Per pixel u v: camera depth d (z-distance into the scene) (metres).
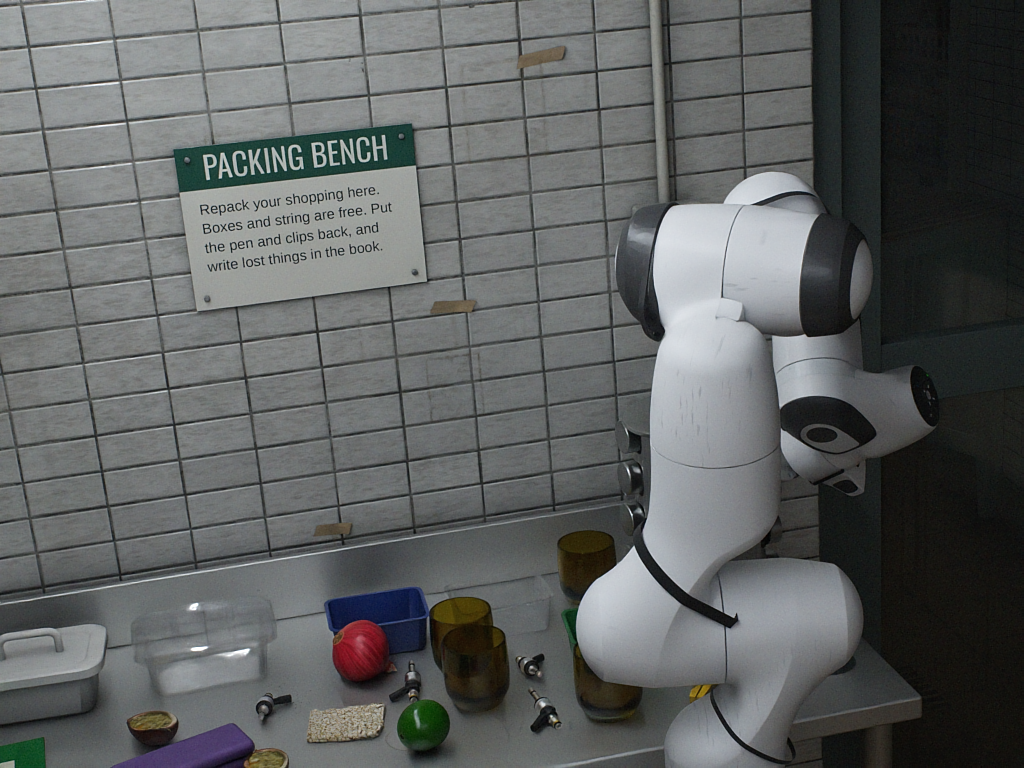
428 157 2.021
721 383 1.256
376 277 2.048
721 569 1.400
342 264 2.032
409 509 2.162
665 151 2.075
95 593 2.061
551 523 2.183
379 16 1.954
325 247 2.020
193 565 2.115
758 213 1.307
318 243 2.017
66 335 1.984
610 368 2.168
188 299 2.006
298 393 2.076
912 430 1.682
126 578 2.099
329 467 2.117
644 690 1.876
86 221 1.947
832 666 1.389
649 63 2.051
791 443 1.770
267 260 2.008
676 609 1.348
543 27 2.005
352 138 1.986
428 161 2.023
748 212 1.310
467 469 2.164
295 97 1.960
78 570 2.080
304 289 2.031
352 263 2.035
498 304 2.103
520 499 2.196
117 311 1.989
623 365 2.171
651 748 1.753
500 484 2.182
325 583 2.132
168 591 2.084
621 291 1.349
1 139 1.896
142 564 2.098
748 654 1.370
